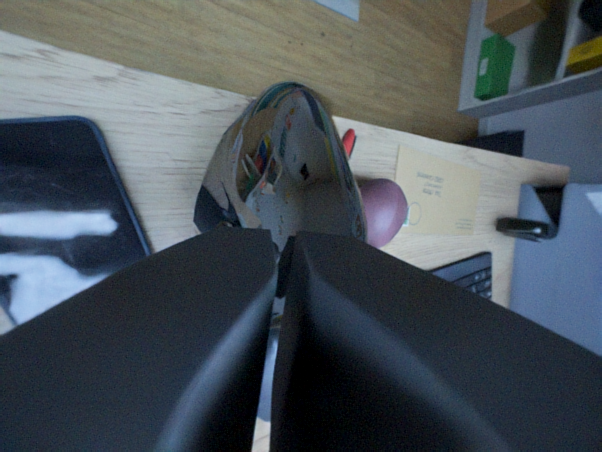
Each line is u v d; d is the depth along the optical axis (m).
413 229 0.357
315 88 1.117
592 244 0.471
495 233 0.505
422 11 1.440
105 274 0.169
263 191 0.096
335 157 0.105
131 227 0.174
